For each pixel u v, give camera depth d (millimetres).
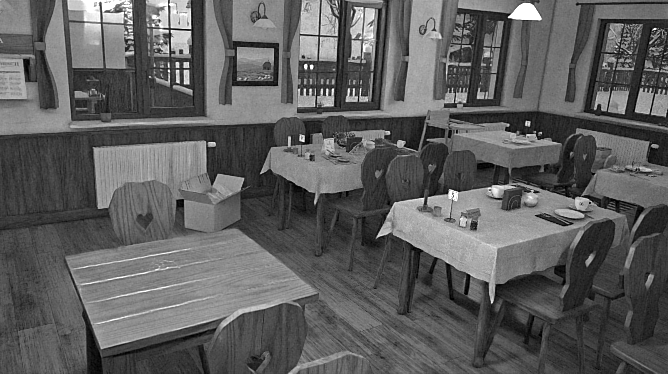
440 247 2961
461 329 3318
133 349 1704
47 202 4556
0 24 4061
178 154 4973
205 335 1915
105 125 4558
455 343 3160
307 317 3349
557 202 3494
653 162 6703
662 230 2947
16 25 4120
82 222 4690
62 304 3326
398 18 6040
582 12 7174
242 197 5589
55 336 2988
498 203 3392
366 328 3264
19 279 3608
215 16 4882
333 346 3054
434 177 4294
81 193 4691
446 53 6548
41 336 2980
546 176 5430
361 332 3216
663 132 6582
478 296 3765
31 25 4174
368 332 3221
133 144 4830
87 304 1894
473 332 3292
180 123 4918
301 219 5101
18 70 3985
